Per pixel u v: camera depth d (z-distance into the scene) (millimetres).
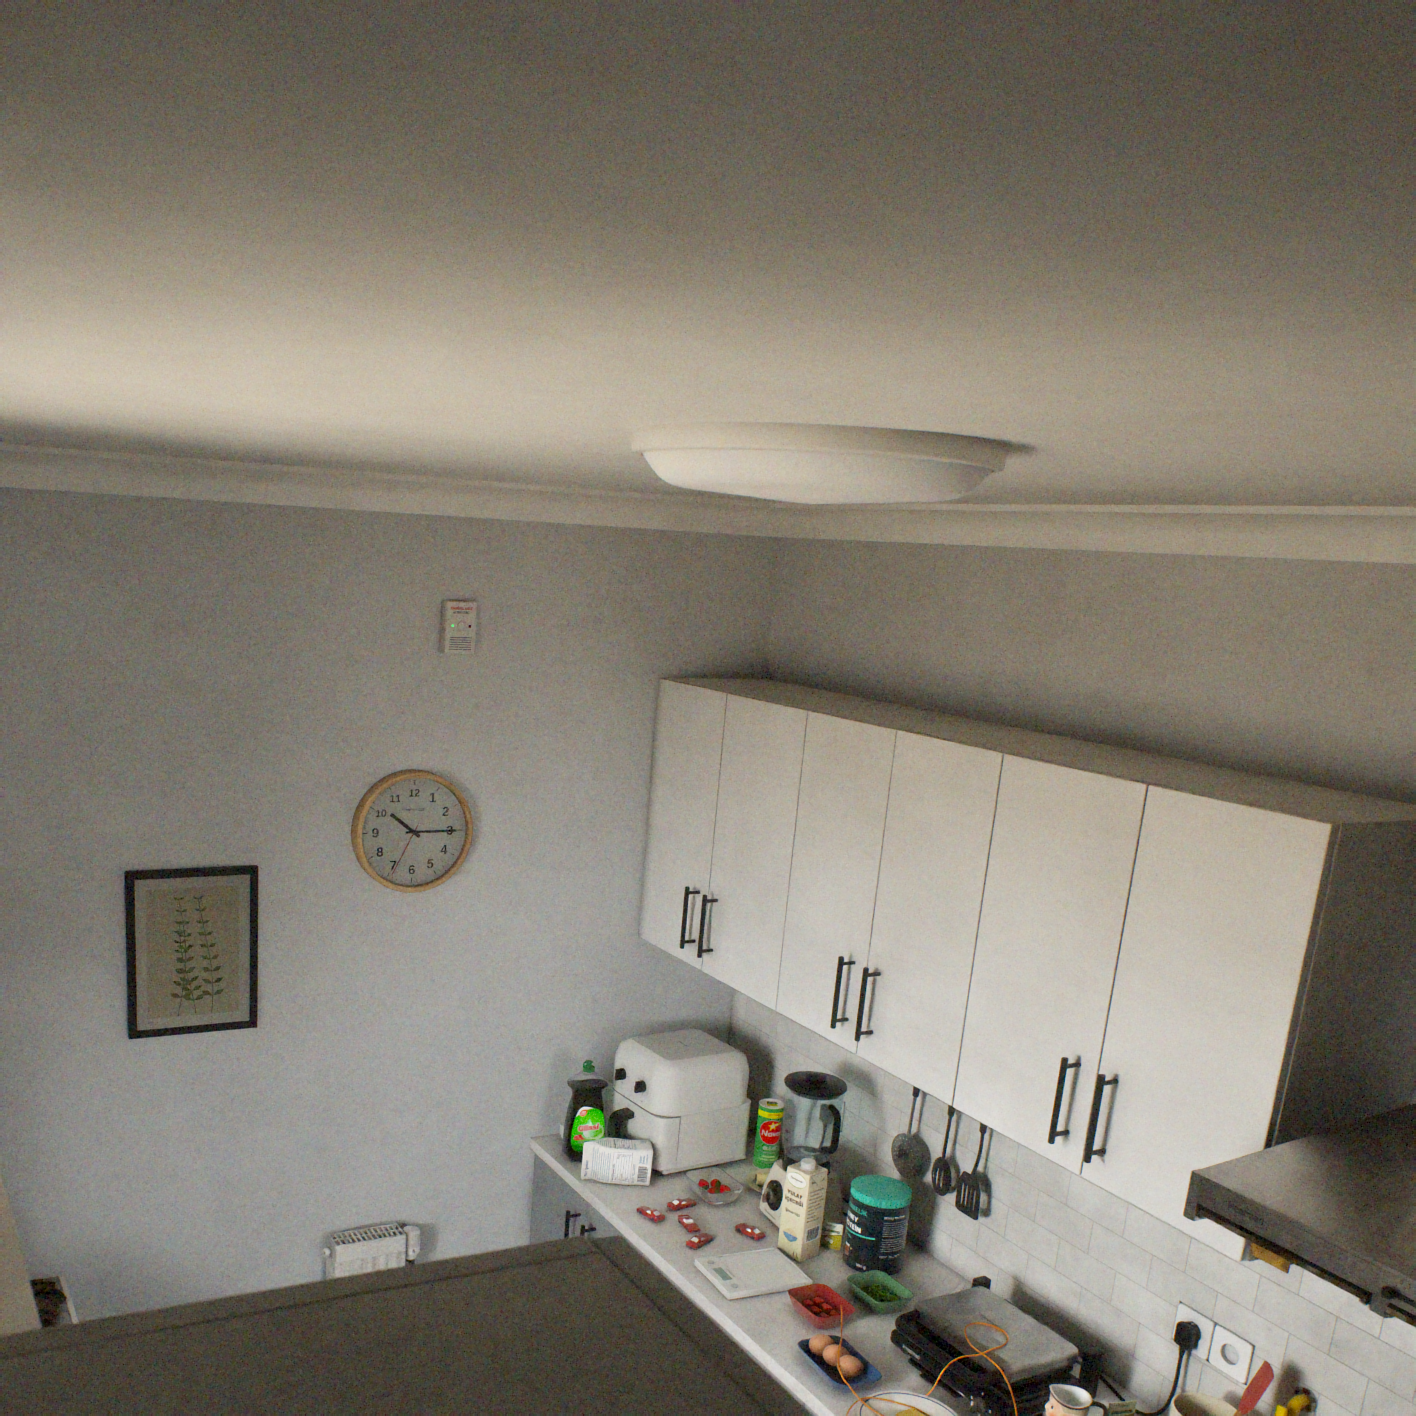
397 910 3544
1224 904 2201
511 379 1144
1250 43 336
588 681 3601
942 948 2781
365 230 606
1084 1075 2477
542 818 3649
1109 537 2746
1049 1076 2550
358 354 1039
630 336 869
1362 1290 1882
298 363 1119
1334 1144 2025
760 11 334
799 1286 3163
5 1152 3285
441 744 3477
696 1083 3646
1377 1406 2375
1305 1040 2138
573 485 3250
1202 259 567
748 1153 3867
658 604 3628
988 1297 2939
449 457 2368
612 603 3572
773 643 3783
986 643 3082
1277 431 1197
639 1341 607
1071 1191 2953
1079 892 2461
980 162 449
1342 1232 1906
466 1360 586
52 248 690
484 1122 3817
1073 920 2477
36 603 3002
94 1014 3288
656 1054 3681
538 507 3400
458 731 3487
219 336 983
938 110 400
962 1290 2965
